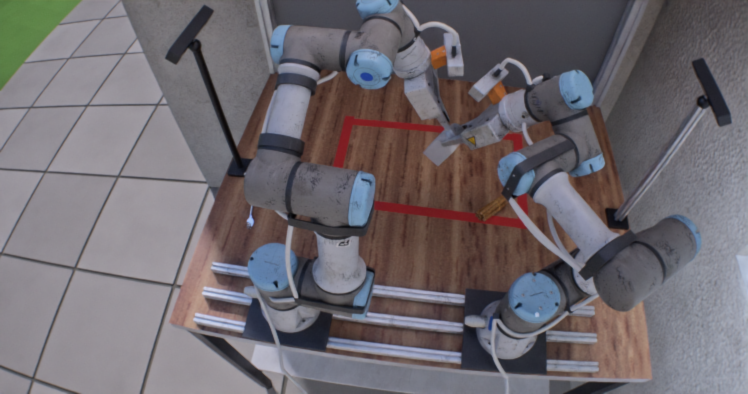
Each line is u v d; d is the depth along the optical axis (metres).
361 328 0.902
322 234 0.600
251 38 1.408
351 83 1.349
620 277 0.479
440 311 0.918
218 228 1.052
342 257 0.640
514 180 0.591
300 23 1.251
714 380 0.770
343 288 0.685
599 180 1.111
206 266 0.992
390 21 0.590
